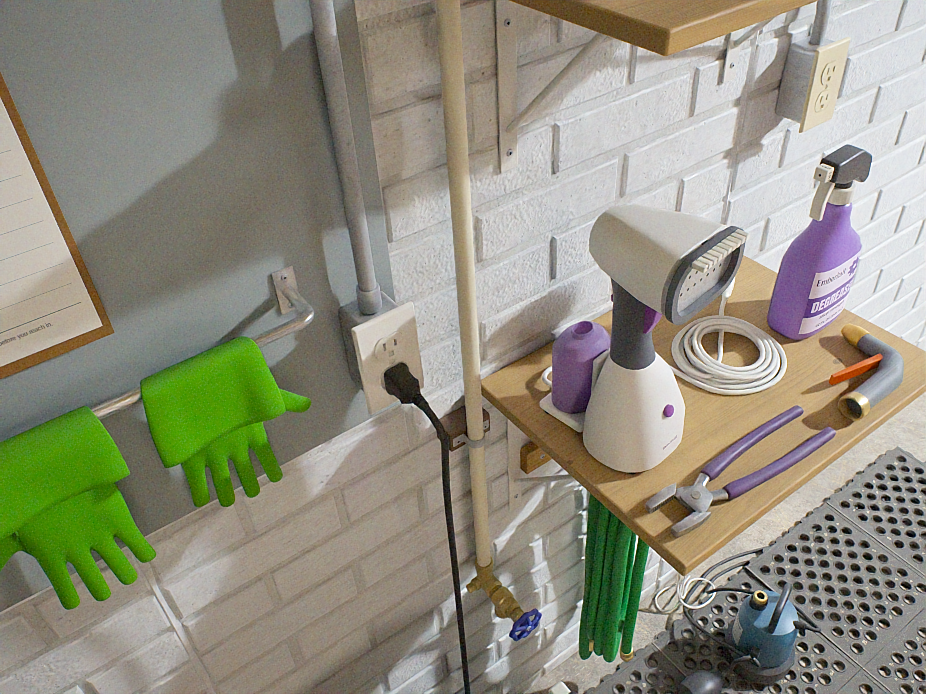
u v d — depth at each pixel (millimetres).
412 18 718
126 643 902
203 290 702
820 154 1275
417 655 1321
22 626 802
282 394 762
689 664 1711
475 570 1290
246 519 922
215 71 610
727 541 840
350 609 1134
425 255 870
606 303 1130
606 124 935
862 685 1649
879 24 1174
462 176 769
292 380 818
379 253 800
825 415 953
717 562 1900
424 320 922
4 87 520
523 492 1263
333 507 997
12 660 817
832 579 1828
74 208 600
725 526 840
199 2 578
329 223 745
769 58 1057
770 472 875
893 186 1486
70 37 541
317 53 652
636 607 1477
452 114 727
